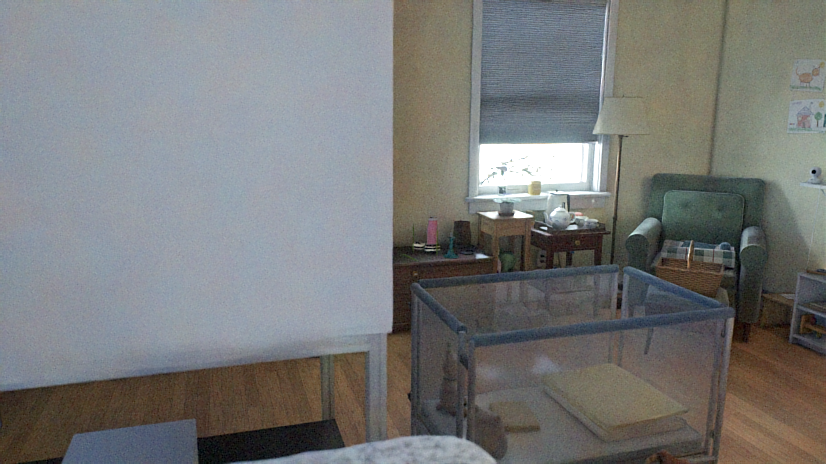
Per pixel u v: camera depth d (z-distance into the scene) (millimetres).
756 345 3820
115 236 1314
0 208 1241
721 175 4809
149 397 3083
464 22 4101
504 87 4298
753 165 4517
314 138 1397
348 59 1386
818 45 3985
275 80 1349
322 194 1426
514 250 4535
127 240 1322
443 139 4211
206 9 1282
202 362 1435
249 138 1356
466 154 4281
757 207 4301
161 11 1259
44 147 1243
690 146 4823
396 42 3992
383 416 1598
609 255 4791
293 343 1490
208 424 2831
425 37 4042
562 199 4340
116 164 1288
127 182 1300
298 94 1369
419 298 2406
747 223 4322
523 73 4316
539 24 4285
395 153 4130
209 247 1375
